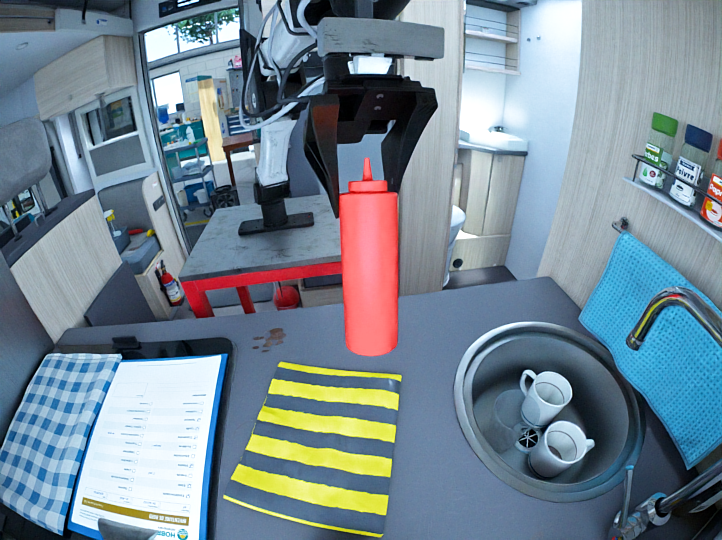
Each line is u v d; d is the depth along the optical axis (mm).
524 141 1726
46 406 324
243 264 638
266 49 389
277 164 609
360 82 215
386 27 169
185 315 1901
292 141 1306
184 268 634
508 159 1798
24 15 373
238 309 1950
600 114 404
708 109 195
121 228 1696
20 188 387
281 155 590
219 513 269
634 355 339
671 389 268
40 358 405
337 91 215
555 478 389
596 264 488
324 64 249
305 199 934
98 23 830
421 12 977
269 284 2157
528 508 263
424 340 500
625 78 322
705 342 219
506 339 502
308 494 297
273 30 318
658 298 210
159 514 242
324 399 403
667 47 218
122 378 403
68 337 489
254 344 500
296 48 345
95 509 219
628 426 325
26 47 538
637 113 325
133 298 789
